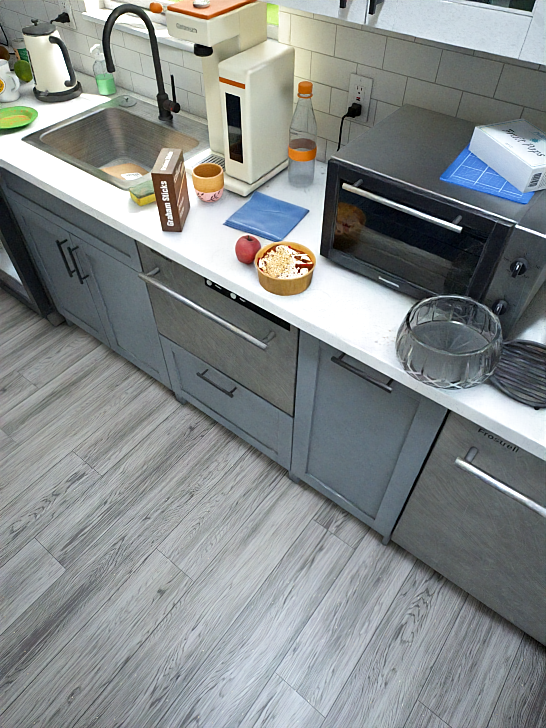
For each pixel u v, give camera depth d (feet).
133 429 6.665
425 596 5.302
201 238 4.430
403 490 4.555
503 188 3.247
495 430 3.222
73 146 6.060
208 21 3.923
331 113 4.899
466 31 2.867
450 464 3.890
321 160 5.308
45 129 5.781
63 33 6.660
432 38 2.996
